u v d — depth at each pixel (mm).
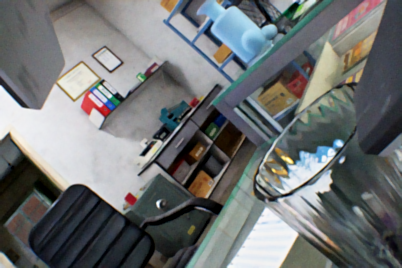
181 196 2854
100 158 3096
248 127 527
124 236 1449
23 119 2813
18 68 71
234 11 504
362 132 71
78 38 3532
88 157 3034
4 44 63
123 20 3743
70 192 1445
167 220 1360
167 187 2820
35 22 74
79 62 3397
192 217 2815
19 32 68
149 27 3627
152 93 3751
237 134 3856
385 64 59
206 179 3187
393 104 54
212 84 3754
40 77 82
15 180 5605
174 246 2637
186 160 3342
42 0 74
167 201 2757
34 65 78
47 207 5858
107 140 3217
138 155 3057
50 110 3010
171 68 3906
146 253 1444
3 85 72
